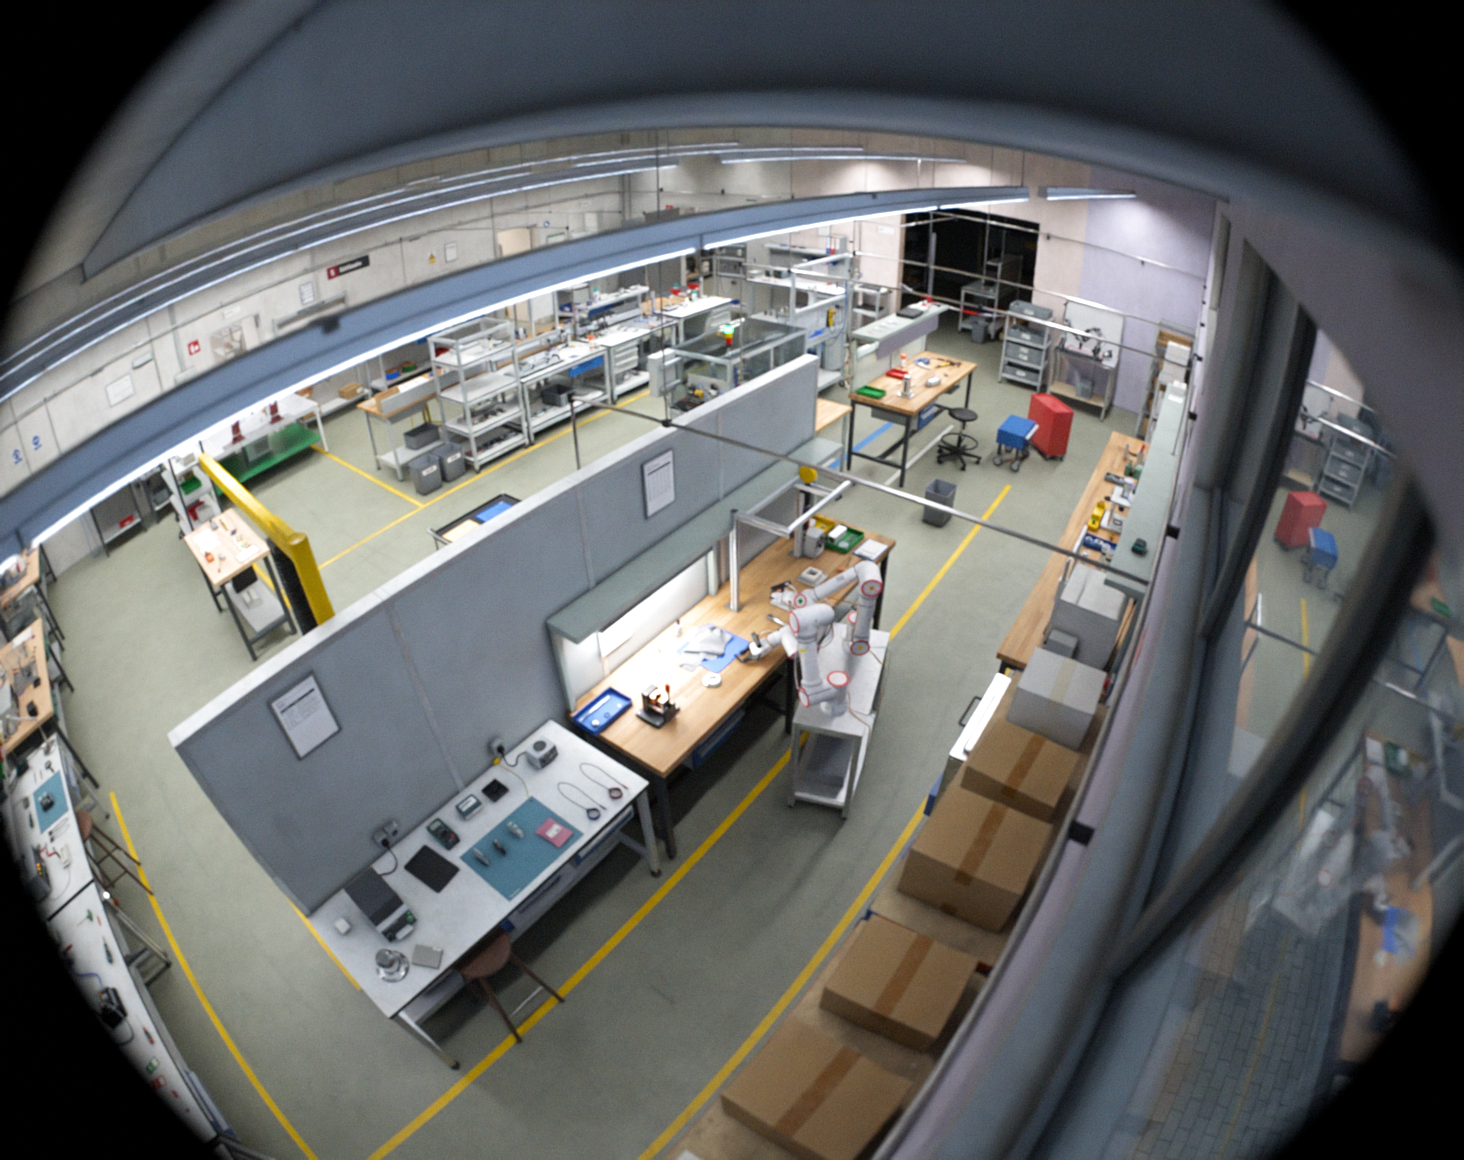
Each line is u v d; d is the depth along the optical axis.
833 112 0.293
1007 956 1.135
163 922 3.053
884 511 7.238
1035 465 8.180
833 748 4.425
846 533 5.246
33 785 2.713
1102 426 9.303
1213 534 1.923
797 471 4.648
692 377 7.484
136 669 5.030
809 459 4.846
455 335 11.496
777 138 10.886
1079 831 1.349
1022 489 7.680
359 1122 2.376
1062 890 1.385
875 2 0.318
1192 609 1.700
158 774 4.082
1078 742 2.354
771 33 0.365
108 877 3.080
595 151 8.725
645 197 13.077
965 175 9.494
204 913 3.219
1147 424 8.678
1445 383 0.201
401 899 2.594
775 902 3.790
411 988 2.384
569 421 9.112
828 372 9.972
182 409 0.740
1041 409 8.166
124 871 3.007
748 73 0.391
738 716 4.106
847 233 11.198
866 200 2.080
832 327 9.285
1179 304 8.543
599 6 0.412
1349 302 0.406
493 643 3.214
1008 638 4.295
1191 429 3.677
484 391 7.705
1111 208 8.433
